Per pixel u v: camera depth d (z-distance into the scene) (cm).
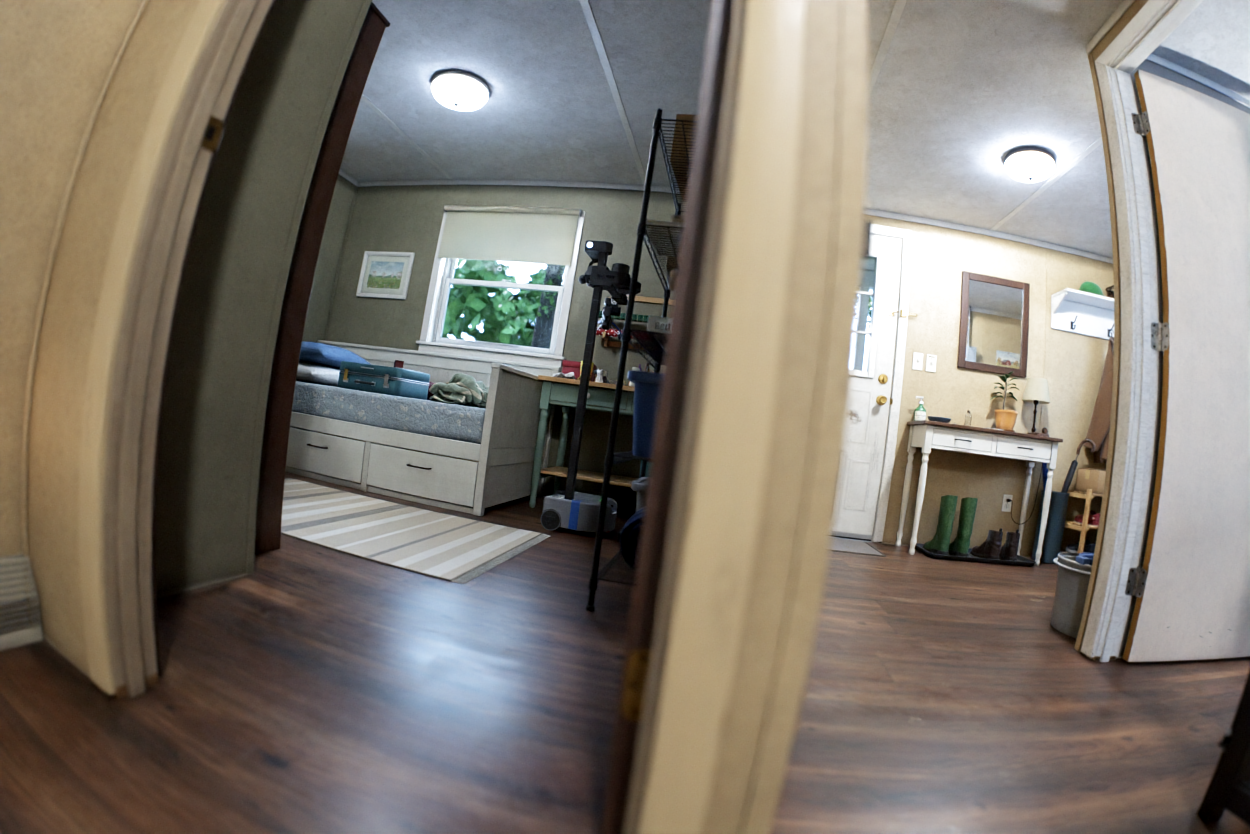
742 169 48.2
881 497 340.6
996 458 332.6
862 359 520.6
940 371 341.0
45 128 56.0
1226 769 47.9
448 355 375.2
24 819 26.8
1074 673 124.2
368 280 397.8
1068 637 156.7
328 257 388.8
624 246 372.9
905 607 191.8
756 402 46.7
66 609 60.3
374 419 281.4
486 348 378.3
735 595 46.0
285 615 109.3
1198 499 125.3
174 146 62.3
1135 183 137.0
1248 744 45.7
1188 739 77.5
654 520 59.3
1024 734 92.4
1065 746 85.3
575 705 98.6
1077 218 287.5
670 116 278.2
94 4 55.7
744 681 46.9
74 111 61.0
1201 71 133.3
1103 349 324.7
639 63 233.4
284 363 150.1
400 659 103.4
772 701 46.1
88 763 42.0
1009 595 217.1
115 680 57.9
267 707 72.9
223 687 73.7
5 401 58.4
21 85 47.8
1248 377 122.9
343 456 279.4
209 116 66.3
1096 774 72.9
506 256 380.8
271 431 147.6
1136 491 133.1
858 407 347.0
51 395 62.6
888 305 347.8
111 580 59.4
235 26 64.9
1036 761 81.1
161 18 65.1
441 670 102.8
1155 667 122.1
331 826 51.9
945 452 337.7
